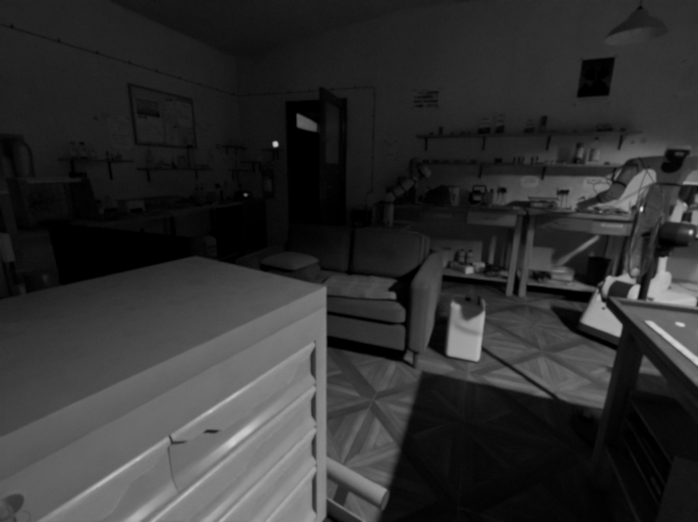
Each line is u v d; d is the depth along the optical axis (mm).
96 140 3067
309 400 429
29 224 2278
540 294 3562
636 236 1376
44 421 199
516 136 3637
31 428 195
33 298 373
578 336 2667
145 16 3365
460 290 3644
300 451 429
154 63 3516
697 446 1025
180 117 3864
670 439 1050
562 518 1267
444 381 2075
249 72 4582
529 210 3349
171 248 1182
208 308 354
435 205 3521
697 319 1158
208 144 4312
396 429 1687
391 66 3944
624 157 3379
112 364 252
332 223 4225
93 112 3020
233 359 315
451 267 3848
